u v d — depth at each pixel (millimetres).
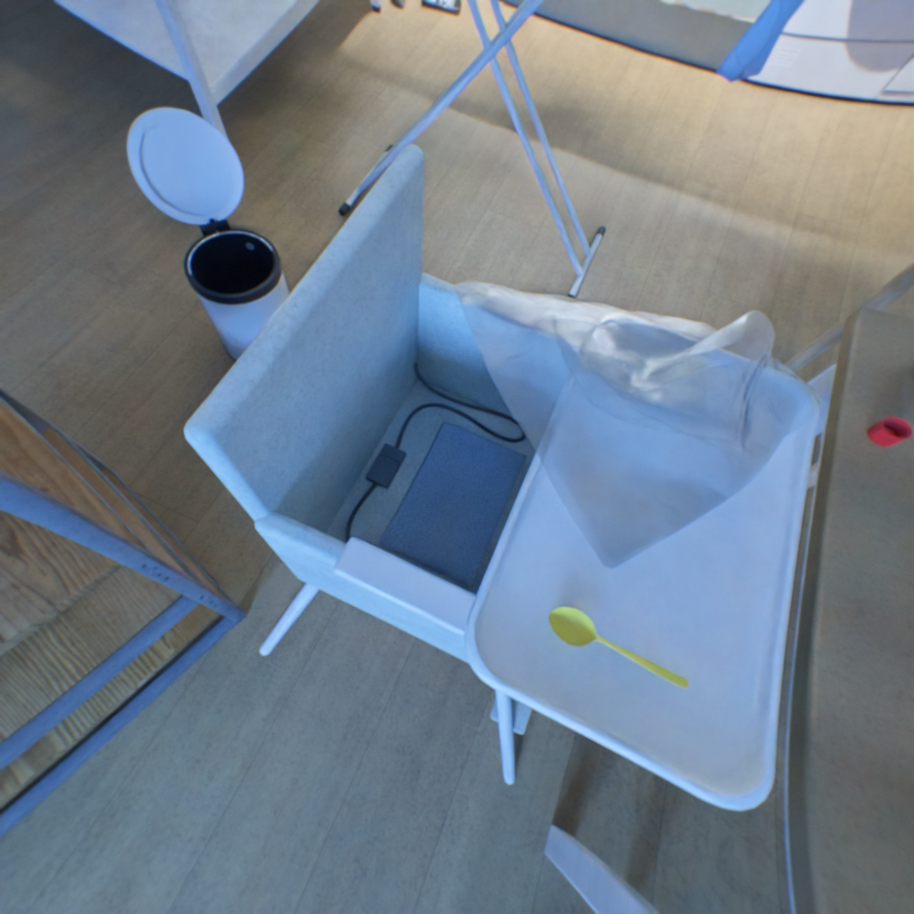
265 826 997
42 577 704
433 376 774
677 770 406
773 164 1959
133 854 978
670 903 1006
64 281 1489
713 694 443
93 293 1481
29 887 967
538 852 1012
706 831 1053
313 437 510
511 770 990
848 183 1928
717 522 510
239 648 1119
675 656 453
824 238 1810
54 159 1671
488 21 2213
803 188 1911
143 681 1032
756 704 441
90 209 1607
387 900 968
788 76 2090
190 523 1225
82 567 712
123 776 1018
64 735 986
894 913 412
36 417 998
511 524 477
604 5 2160
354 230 437
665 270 1702
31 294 1461
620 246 1733
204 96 1531
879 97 2075
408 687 1111
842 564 515
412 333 679
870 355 630
